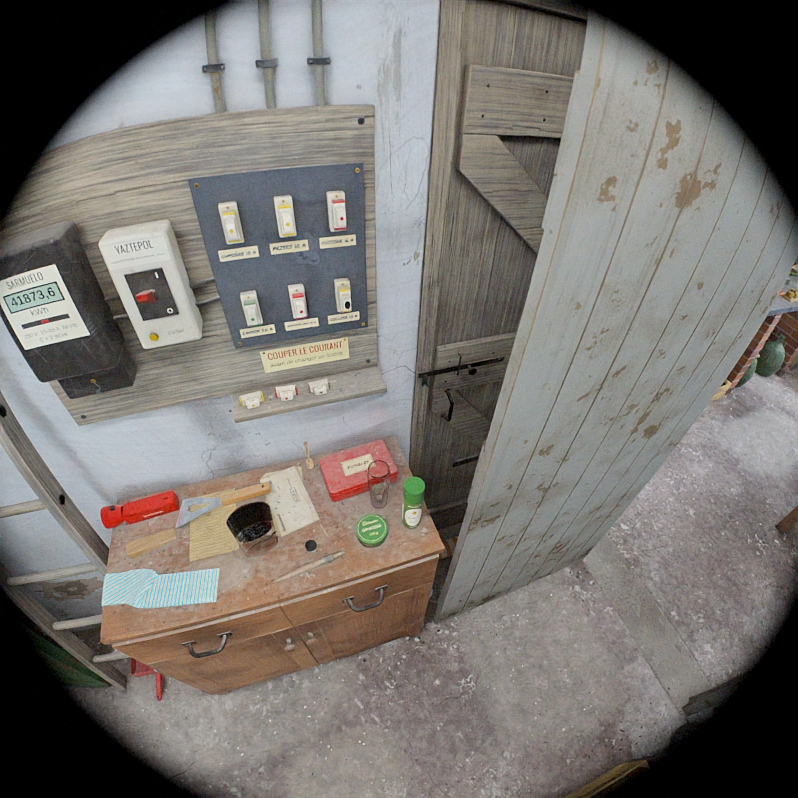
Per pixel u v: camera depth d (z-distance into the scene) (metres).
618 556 1.808
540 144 0.765
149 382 0.793
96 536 0.908
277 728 1.275
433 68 0.595
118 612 0.797
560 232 0.458
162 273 0.596
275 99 0.545
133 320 0.631
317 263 0.737
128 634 0.765
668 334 0.712
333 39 0.522
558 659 1.476
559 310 0.552
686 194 0.488
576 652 1.494
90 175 0.513
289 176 0.616
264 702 1.336
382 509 1.031
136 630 0.773
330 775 1.173
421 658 1.480
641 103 0.372
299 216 0.666
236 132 0.554
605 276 0.540
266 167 0.604
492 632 1.558
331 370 0.939
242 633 0.910
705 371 0.899
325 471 1.055
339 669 1.439
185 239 0.635
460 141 0.704
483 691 1.393
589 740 1.251
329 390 0.910
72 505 0.835
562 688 1.395
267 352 0.845
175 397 0.841
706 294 0.672
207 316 0.744
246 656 1.045
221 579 0.876
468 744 1.259
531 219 0.863
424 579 1.046
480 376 1.174
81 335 0.587
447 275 0.918
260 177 0.602
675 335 0.725
